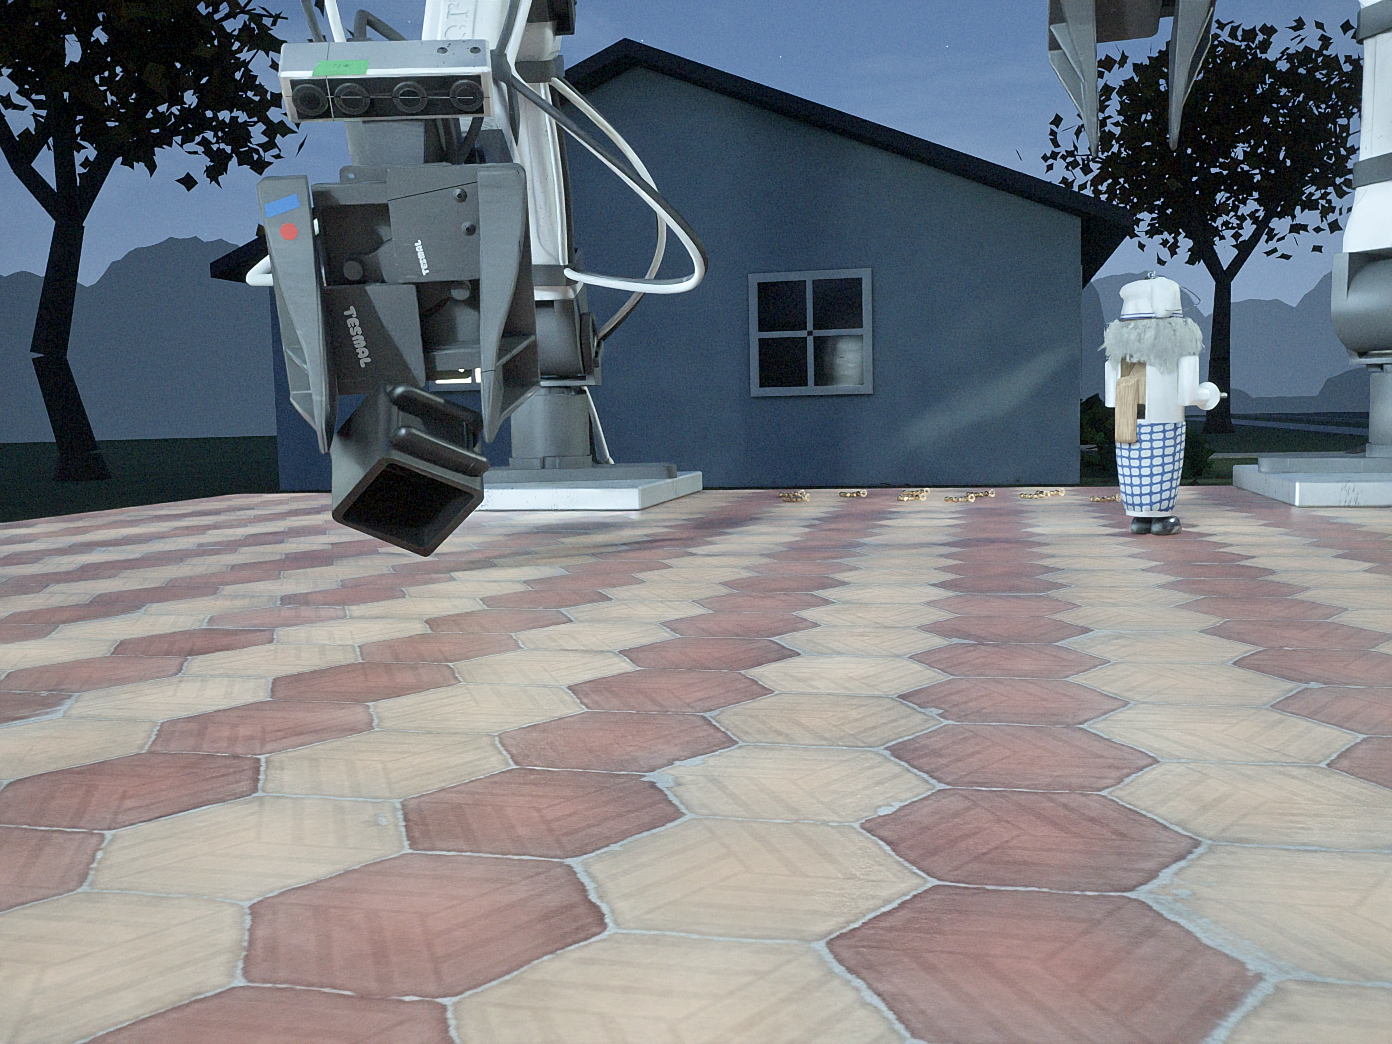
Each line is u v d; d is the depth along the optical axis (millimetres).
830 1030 142
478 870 194
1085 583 483
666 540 678
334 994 154
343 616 445
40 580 568
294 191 525
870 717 284
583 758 256
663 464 1001
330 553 652
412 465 491
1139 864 190
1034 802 221
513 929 172
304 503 1039
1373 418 858
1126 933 166
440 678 336
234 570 588
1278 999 147
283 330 555
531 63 853
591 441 1103
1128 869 188
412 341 571
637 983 155
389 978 158
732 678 328
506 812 222
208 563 620
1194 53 697
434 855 201
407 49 544
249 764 257
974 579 501
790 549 621
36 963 164
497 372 544
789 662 347
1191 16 649
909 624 402
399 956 164
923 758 250
